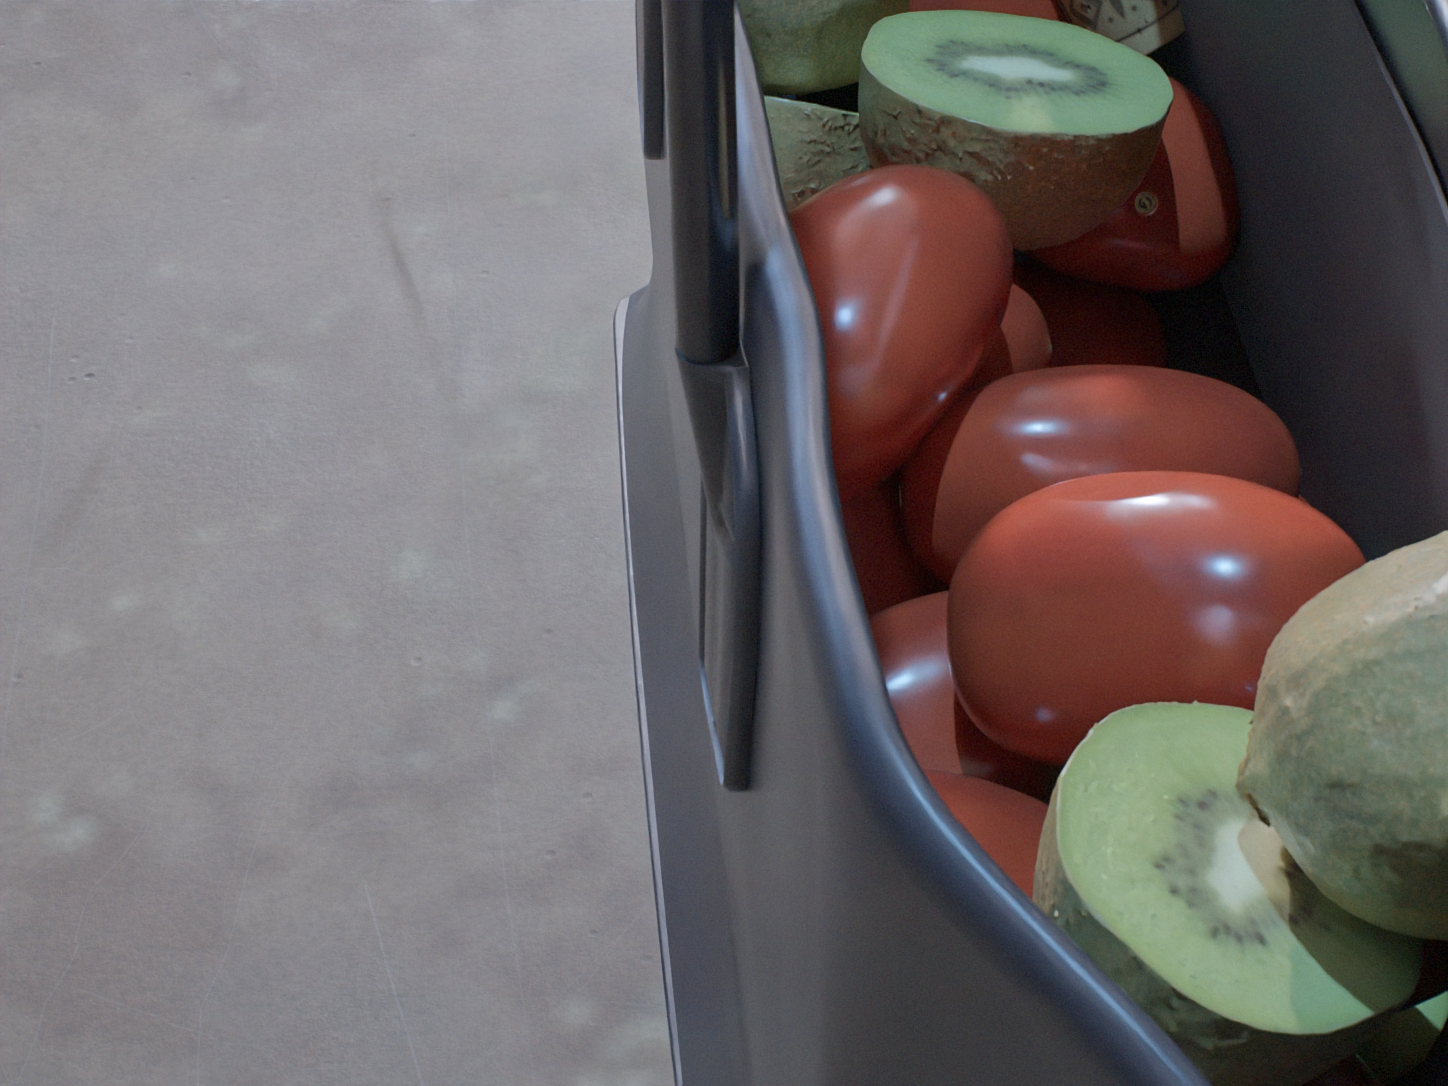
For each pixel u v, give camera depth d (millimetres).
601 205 738
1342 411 539
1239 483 476
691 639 577
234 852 588
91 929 576
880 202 524
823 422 358
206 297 722
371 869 582
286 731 611
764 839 412
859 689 324
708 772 550
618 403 678
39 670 630
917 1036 335
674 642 592
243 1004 559
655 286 652
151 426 687
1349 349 523
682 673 582
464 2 811
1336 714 371
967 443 525
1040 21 595
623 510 652
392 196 747
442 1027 552
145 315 718
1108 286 617
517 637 627
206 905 578
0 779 607
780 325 376
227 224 743
